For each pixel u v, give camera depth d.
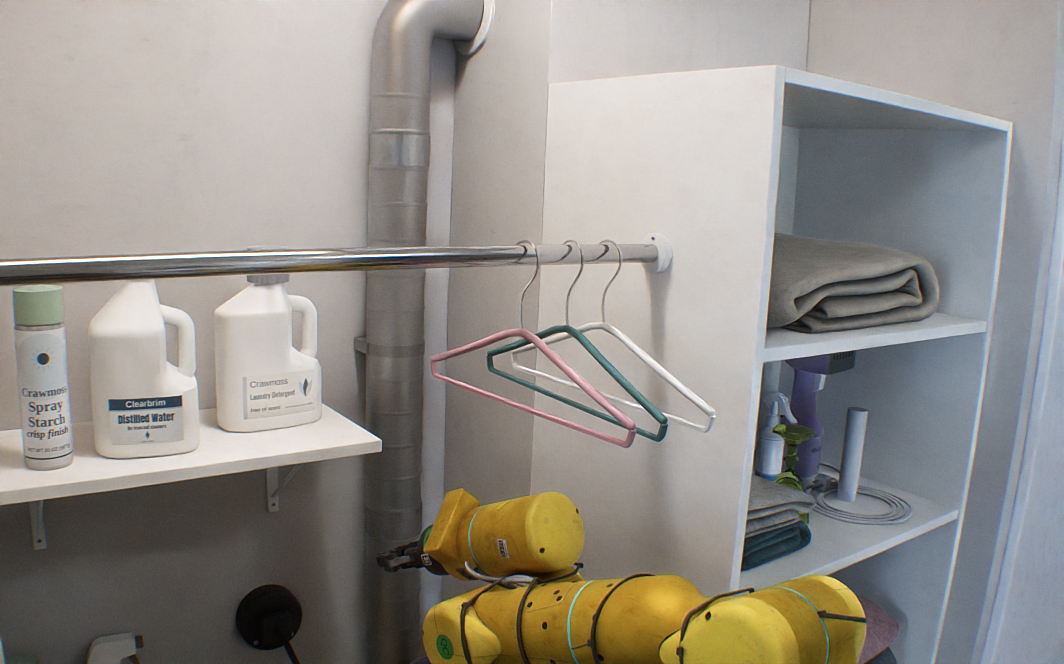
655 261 1.160
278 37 1.369
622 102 1.206
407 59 1.402
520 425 1.475
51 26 1.164
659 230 1.167
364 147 1.494
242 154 1.372
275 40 1.367
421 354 1.525
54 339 1.058
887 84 1.548
